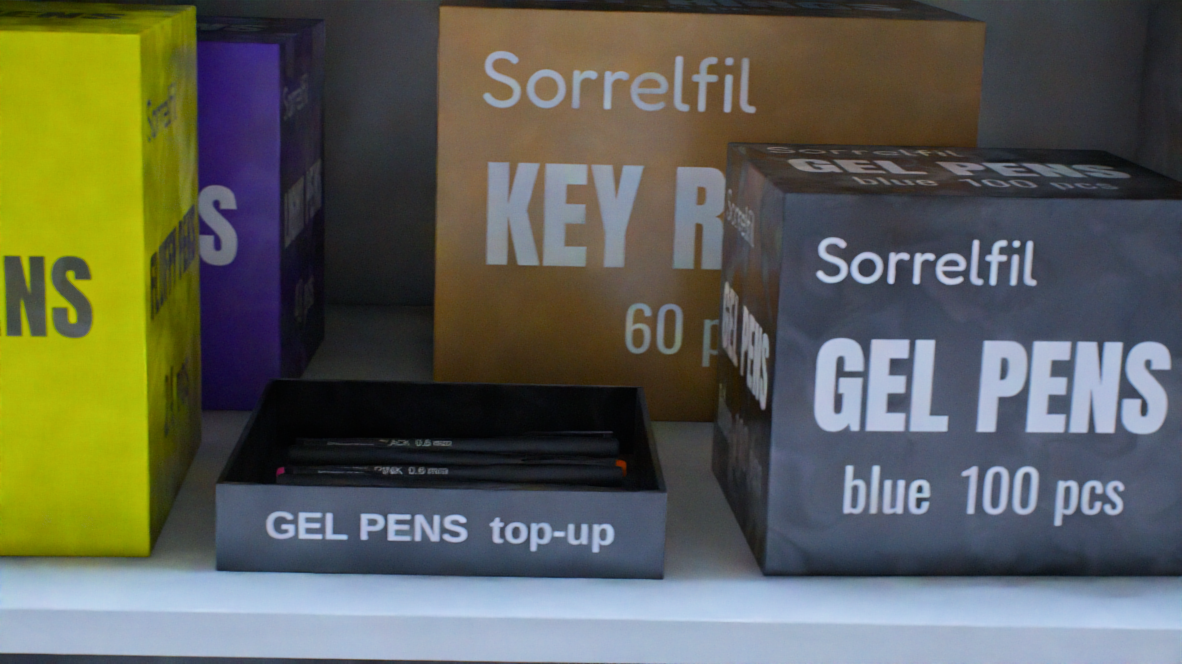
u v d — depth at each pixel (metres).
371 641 0.712
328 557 0.746
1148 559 0.772
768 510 0.754
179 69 0.818
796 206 0.727
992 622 0.721
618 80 0.932
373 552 0.746
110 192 0.725
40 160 0.720
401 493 0.741
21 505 0.750
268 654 0.712
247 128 0.934
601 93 0.933
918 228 0.733
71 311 0.734
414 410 0.896
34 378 0.739
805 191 0.729
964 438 0.754
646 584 0.748
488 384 0.895
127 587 0.727
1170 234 0.742
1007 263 0.739
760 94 0.937
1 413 0.741
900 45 0.935
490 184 0.940
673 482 0.875
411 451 0.862
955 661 0.721
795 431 0.747
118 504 0.752
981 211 0.734
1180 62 1.125
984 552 0.765
